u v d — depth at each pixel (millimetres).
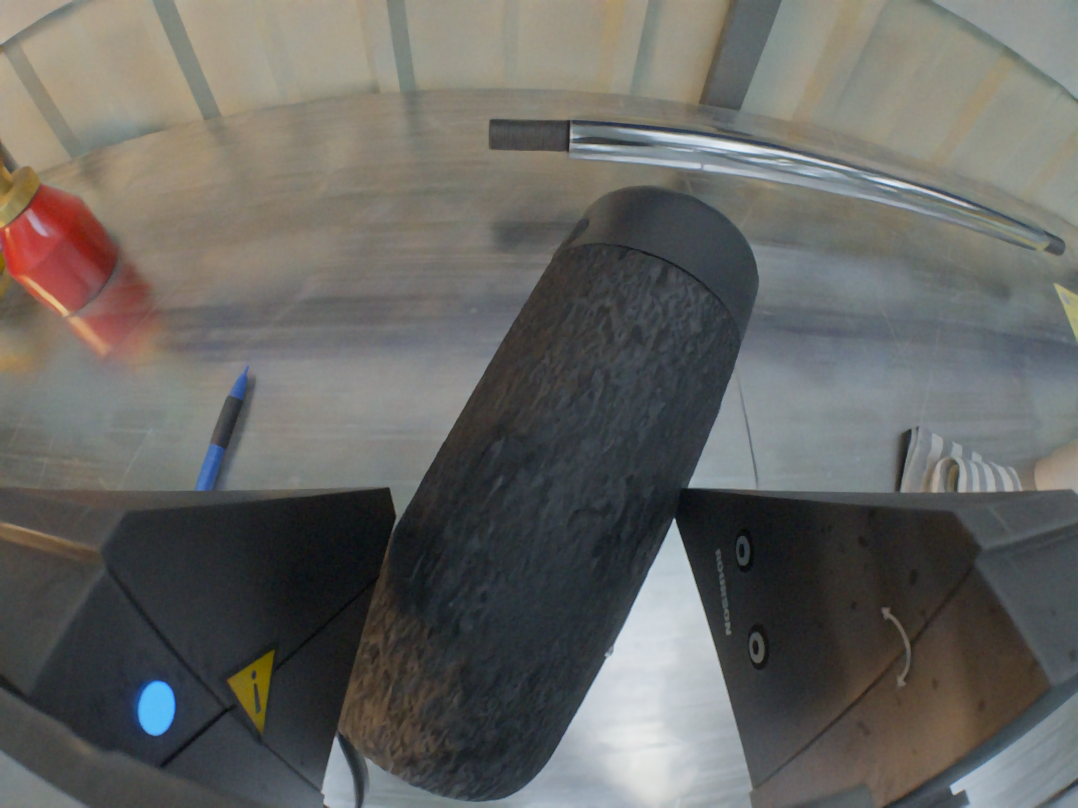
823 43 345
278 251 300
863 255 327
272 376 261
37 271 227
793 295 303
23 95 282
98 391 251
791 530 66
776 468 252
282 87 394
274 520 62
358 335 274
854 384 277
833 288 309
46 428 237
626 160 286
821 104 398
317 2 318
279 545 63
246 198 323
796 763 53
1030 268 357
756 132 384
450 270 296
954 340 300
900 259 331
